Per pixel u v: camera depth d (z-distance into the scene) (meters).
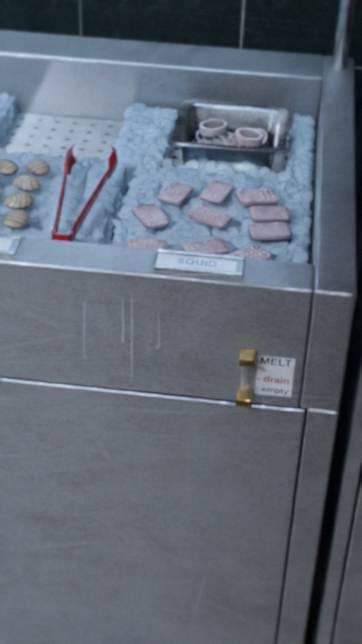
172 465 1.471
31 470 1.509
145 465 1.477
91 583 1.629
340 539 1.526
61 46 1.857
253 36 2.017
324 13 1.976
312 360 1.341
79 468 1.496
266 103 1.821
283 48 2.023
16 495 1.541
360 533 1.515
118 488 1.509
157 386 1.395
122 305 1.329
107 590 1.634
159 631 1.674
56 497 1.534
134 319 1.339
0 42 1.863
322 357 1.337
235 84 1.808
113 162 1.562
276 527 1.514
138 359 1.374
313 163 1.767
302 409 1.391
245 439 1.428
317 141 1.761
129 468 1.484
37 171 1.564
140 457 1.470
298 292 1.287
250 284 1.291
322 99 1.723
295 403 1.383
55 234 1.411
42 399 1.432
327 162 1.545
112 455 1.474
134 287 1.311
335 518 1.534
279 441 1.423
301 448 1.447
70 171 1.586
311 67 1.818
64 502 1.538
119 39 2.052
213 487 1.485
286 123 1.735
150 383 1.394
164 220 1.473
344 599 1.596
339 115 1.671
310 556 1.539
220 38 2.027
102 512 1.540
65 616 1.681
